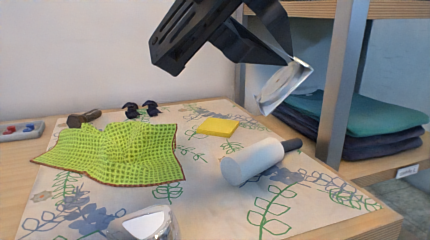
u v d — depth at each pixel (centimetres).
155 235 27.8
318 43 96.8
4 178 45.6
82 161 49.5
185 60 23.9
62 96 73.0
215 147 55.9
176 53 24.4
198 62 83.4
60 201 40.1
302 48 95.1
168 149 52.7
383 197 183.6
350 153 65.4
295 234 34.4
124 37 73.6
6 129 62.9
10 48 65.4
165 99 83.5
